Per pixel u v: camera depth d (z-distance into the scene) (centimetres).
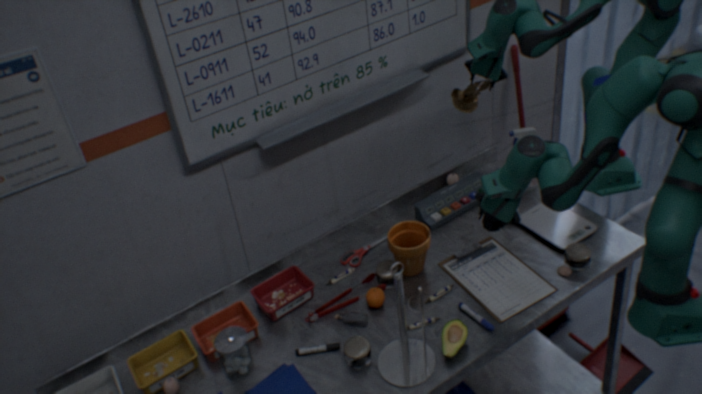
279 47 187.6
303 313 198.2
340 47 199.6
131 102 171.4
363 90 211.3
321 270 213.5
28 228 169.9
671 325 170.7
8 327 177.9
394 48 211.8
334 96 205.8
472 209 229.7
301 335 190.9
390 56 212.2
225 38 177.2
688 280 170.3
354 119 216.2
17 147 160.1
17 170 162.3
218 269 209.3
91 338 193.3
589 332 296.6
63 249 177.3
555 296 190.5
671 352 282.7
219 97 183.2
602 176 224.4
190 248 200.0
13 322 178.1
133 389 183.0
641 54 202.5
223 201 199.8
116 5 160.0
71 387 180.5
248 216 207.5
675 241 149.8
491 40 201.1
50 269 177.6
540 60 258.2
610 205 368.9
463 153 254.6
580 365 257.5
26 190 165.7
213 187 195.8
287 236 220.2
